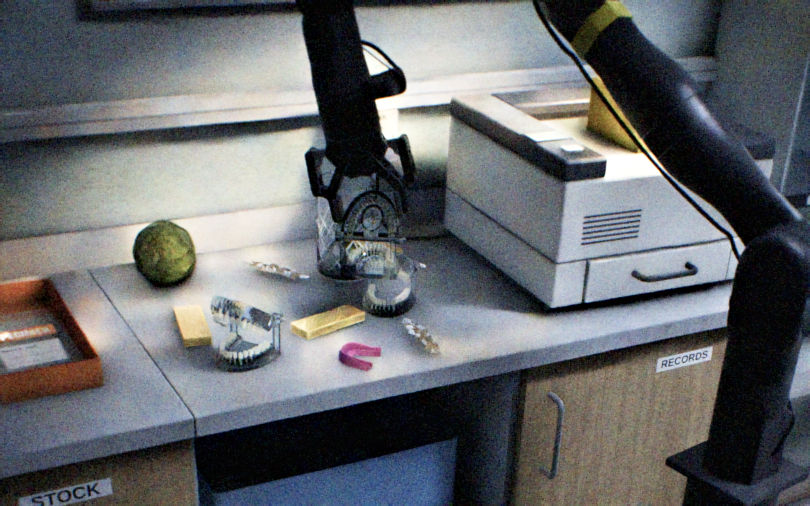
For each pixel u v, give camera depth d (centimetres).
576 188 163.7
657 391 184.8
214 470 195.9
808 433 293.6
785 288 138.8
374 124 148.3
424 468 180.5
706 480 154.2
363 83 145.3
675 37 212.9
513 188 174.9
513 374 170.6
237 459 198.1
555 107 187.8
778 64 205.6
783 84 205.7
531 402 172.5
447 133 199.5
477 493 189.6
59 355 151.5
